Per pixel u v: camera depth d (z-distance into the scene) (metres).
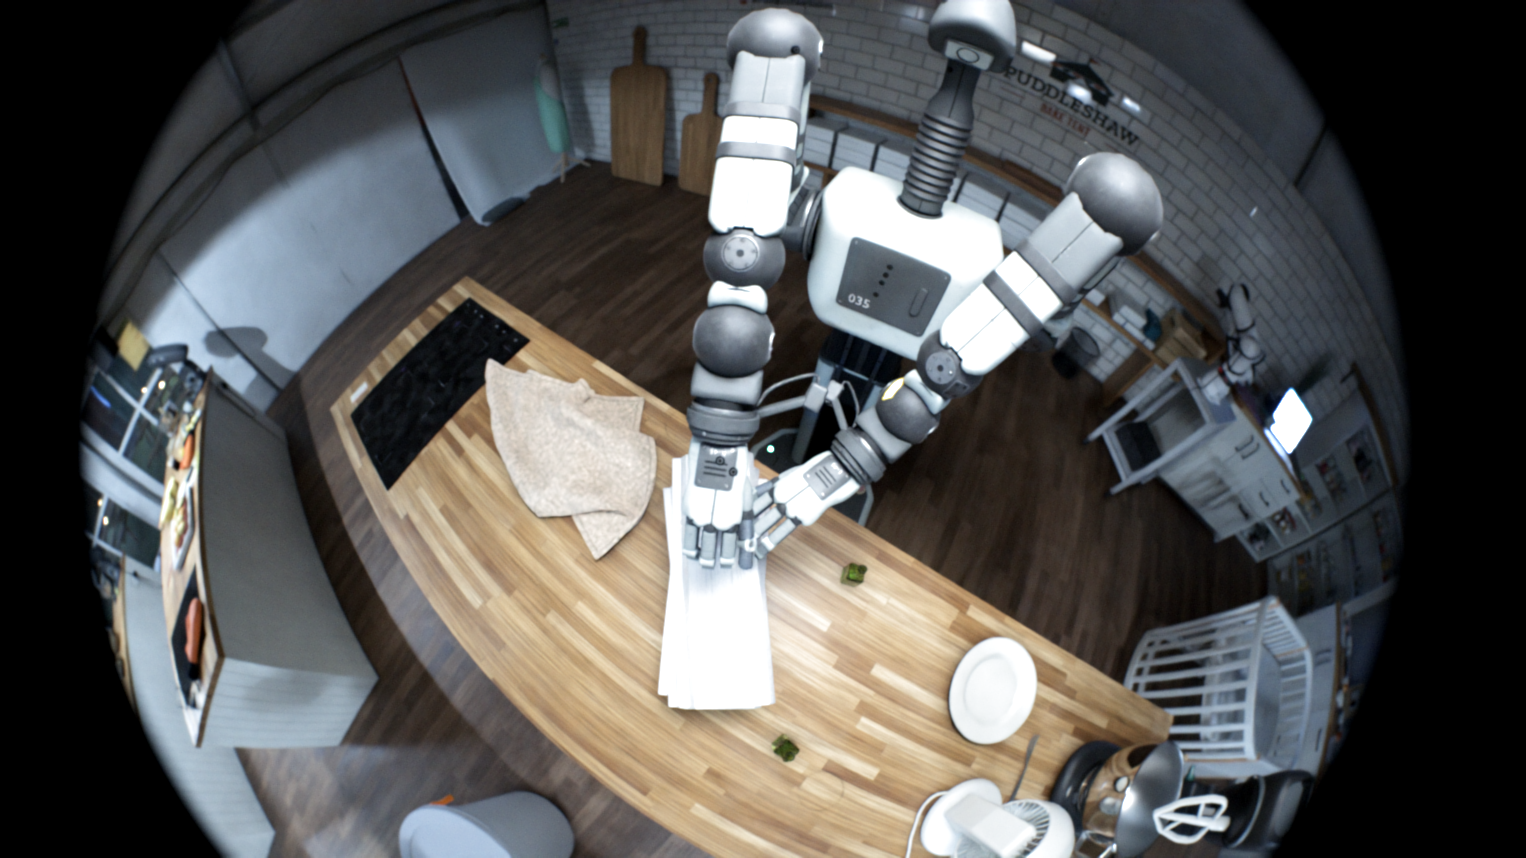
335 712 0.864
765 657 0.443
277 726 0.529
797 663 0.571
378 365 0.846
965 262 0.428
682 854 0.949
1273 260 0.648
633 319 2.171
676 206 2.838
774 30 0.210
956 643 0.582
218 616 0.416
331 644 0.980
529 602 0.593
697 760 0.488
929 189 0.399
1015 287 0.257
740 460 0.345
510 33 1.894
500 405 0.756
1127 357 1.879
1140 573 1.480
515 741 1.117
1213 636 0.737
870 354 0.878
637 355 2.039
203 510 0.557
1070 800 0.373
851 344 0.882
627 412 0.780
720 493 0.340
